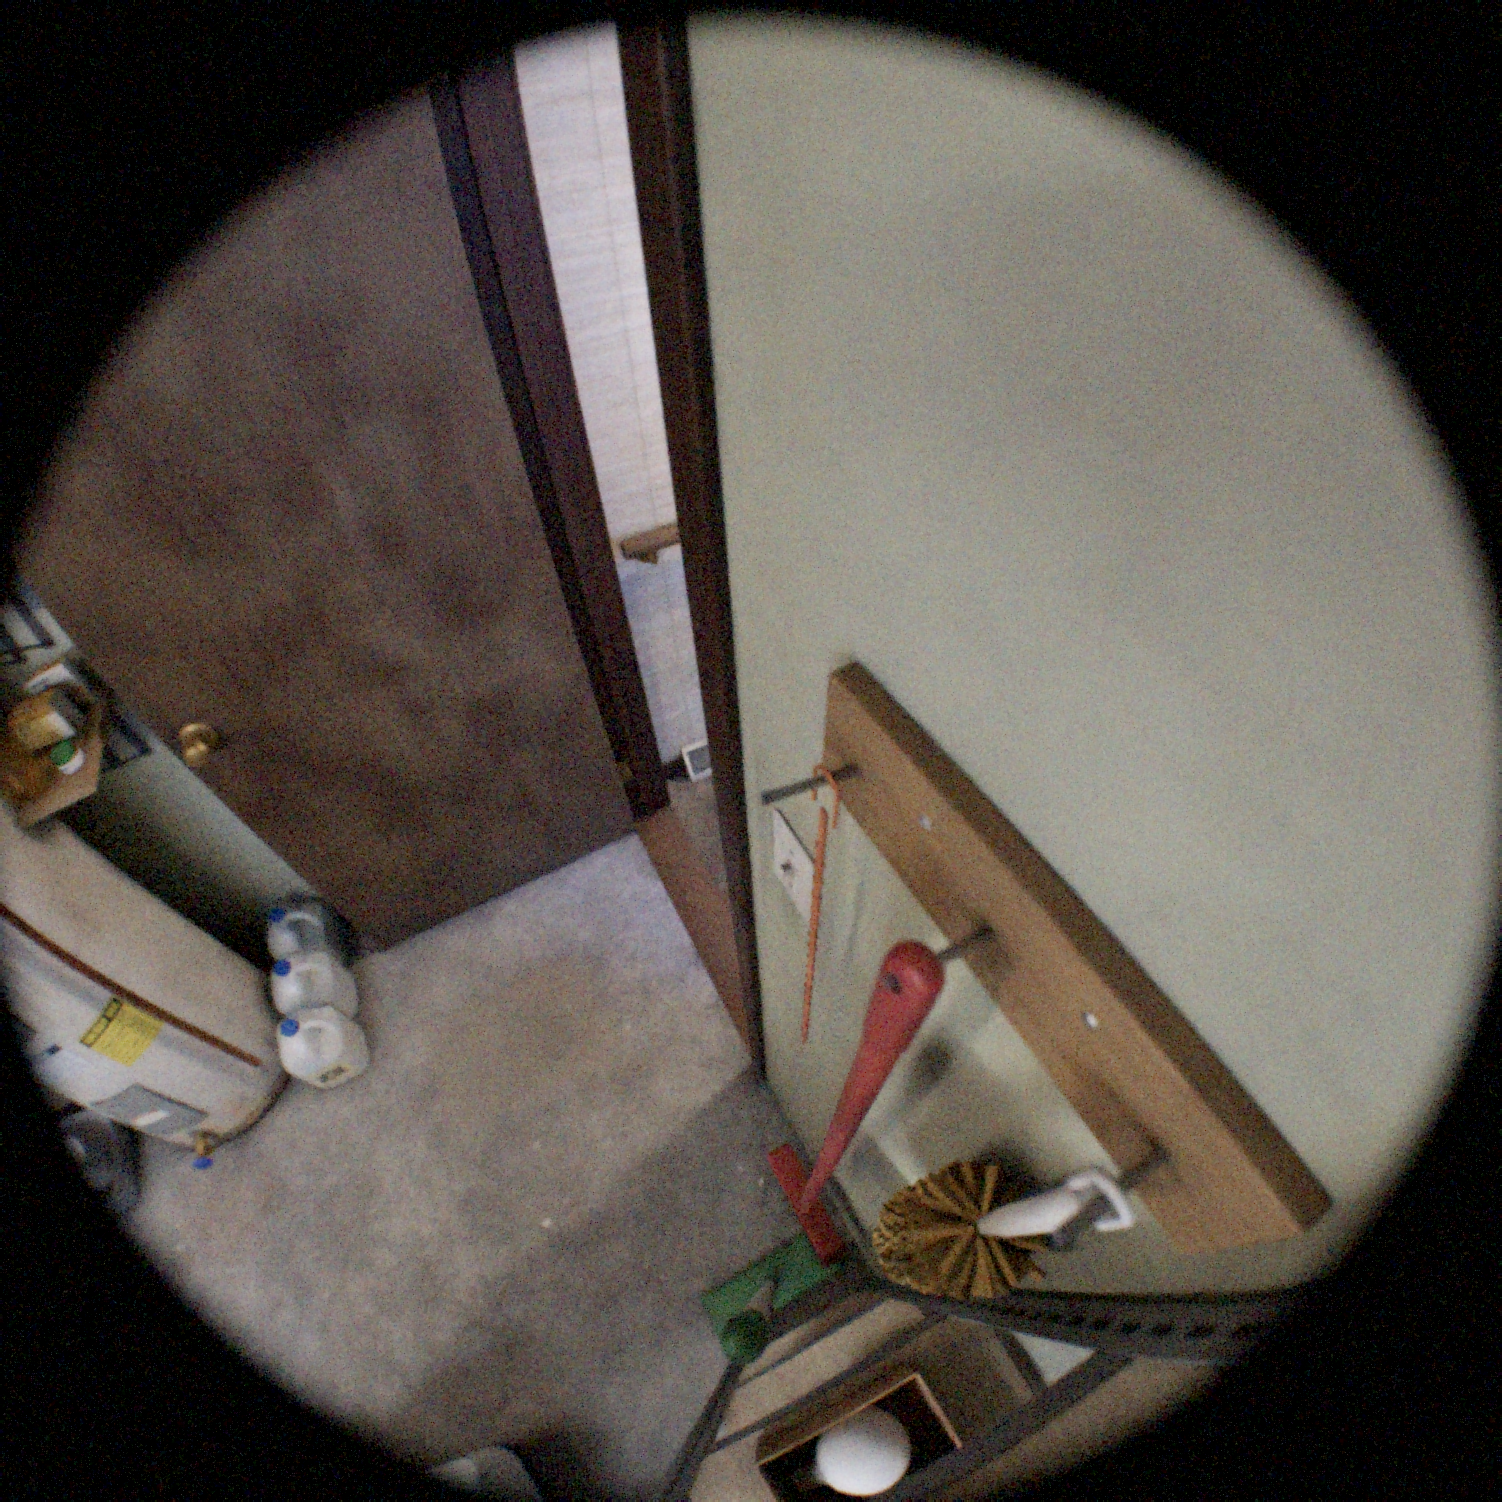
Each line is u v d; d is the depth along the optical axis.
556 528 1.311
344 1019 1.646
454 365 0.979
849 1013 0.662
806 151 0.219
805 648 0.407
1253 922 0.188
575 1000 1.770
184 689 1.092
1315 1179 0.192
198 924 1.698
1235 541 0.151
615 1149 1.540
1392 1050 0.154
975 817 0.288
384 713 1.349
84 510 0.822
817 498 0.323
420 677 1.336
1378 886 0.147
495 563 1.251
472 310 0.937
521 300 0.986
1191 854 0.202
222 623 1.056
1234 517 0.148
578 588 1.432
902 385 0.235
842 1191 1.253
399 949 1.879
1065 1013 0.270
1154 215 0.130
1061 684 0.227
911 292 0.210
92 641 0.949
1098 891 0.251
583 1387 1.236
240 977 1.552
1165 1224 0.254
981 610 0.249
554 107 0.888
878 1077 0.385
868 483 0.280
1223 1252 0.251
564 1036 1.712
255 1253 1.381
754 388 0.333
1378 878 0.147
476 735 1.512
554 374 1.103
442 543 1.171
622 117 0.941
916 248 0.199
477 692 1.433
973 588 0.248
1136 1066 0.237
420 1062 1.678
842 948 0.594
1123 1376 0.254
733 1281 1.345
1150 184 0.126
